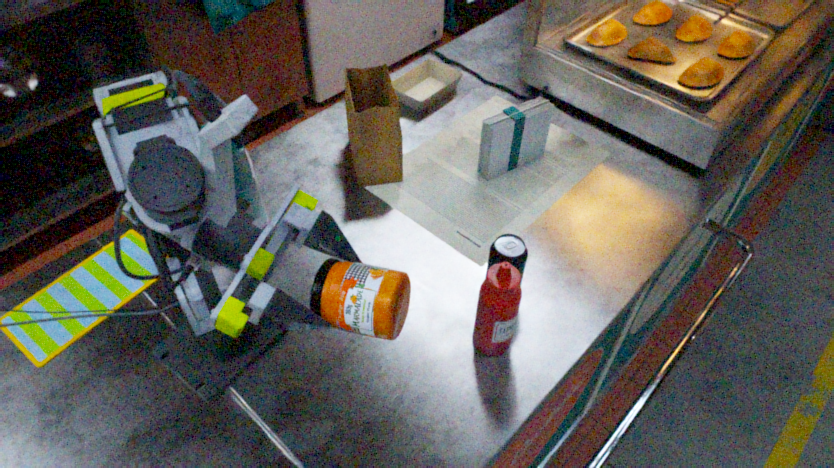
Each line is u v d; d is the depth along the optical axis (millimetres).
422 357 860
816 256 2232
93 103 2020
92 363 845
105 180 2264
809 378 1868
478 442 772
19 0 1690
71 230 2285
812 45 1406
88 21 2357
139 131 500
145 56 2099
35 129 1917
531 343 878
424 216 1059
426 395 818
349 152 1182
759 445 1714
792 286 2130
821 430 1745
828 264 2205
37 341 865
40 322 888
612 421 1766
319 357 858
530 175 1139
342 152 1182
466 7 3227
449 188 1111
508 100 1314
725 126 1083
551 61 1257
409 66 1408
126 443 764
